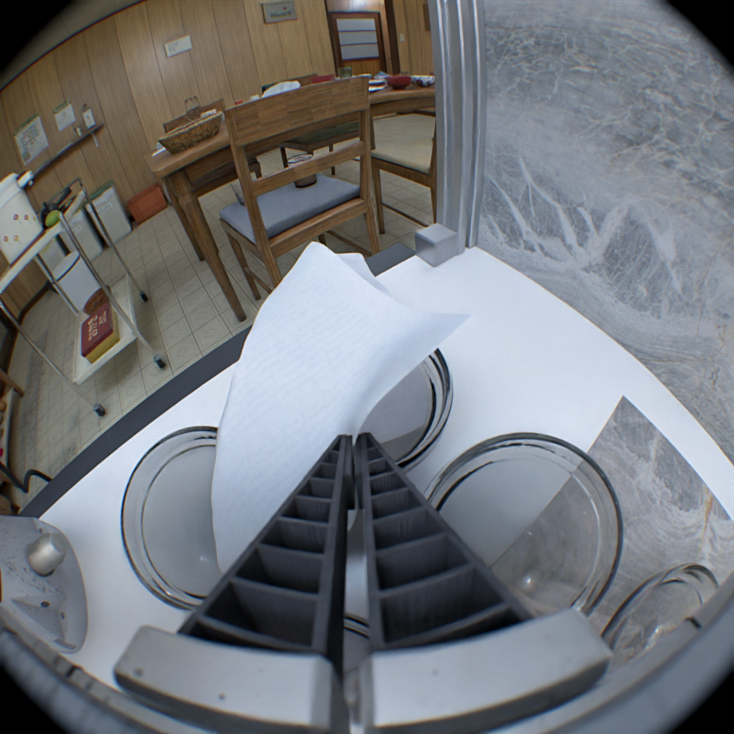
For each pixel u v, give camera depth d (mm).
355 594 145
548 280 253
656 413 178
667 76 56
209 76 1909
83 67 908
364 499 65
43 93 761
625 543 132
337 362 149
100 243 2182
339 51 3327
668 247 137
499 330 238
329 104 601
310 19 1899
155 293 1547
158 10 928
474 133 205
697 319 139
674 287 147
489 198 252
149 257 1842
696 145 74
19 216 469
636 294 181
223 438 133
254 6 1471
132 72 1351
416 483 179
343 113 643
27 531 115
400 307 155
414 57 2811
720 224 89
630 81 82
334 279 174
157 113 1871
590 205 175
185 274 1602
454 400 208
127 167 2050
